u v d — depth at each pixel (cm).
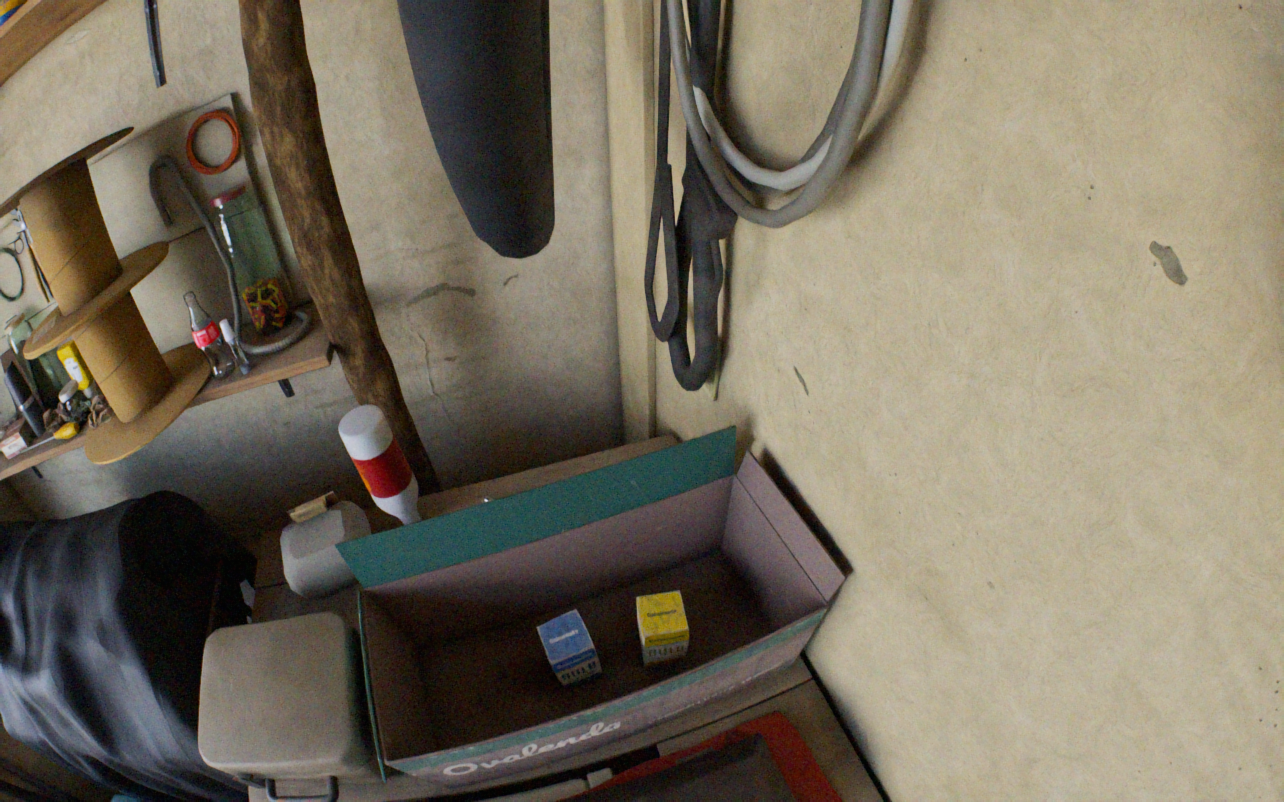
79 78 37.9
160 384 66.4
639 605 63.1
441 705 61.1
